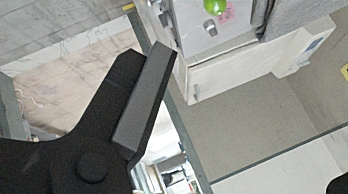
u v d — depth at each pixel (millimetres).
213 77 1144
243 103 1733
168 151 8125
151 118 60
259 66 1253
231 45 1037
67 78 2458
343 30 1103
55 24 1818
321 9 781
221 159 1646
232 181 1605
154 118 60
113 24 2047
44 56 2064
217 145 1672
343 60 1174
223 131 1693
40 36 1862
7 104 1924
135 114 59
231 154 1649
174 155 9330
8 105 1931
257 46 1038
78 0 1711
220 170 1628
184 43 845
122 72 70
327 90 1374
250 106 1723
